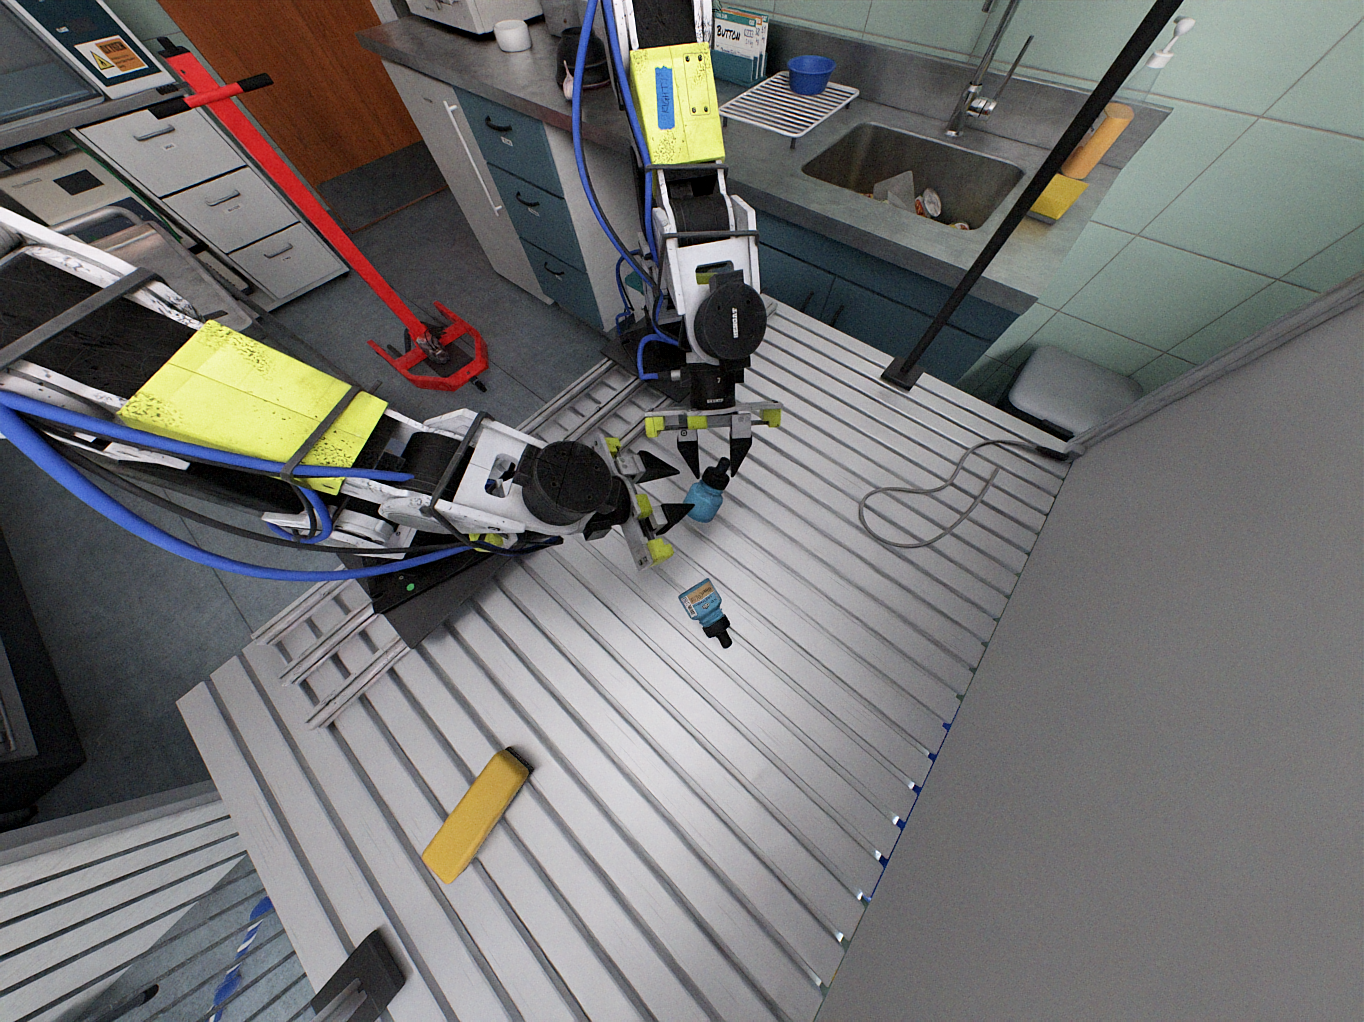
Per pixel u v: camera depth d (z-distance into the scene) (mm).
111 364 152
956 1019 226
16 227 139
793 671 424
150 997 872
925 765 383
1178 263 829
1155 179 769
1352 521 220
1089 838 229
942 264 653
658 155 275
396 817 371
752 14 929
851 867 349
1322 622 203
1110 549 368
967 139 845
